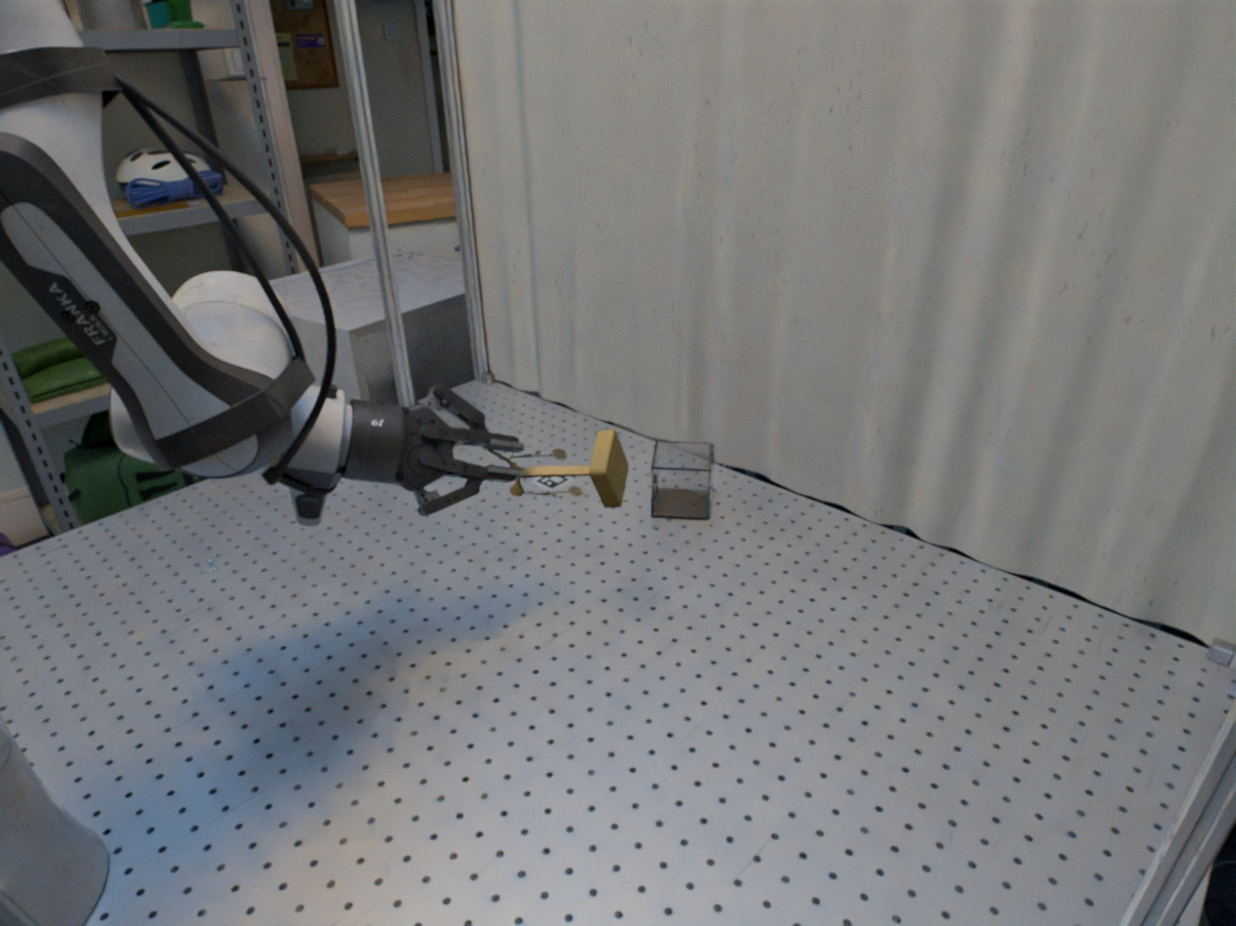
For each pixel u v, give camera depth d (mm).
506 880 564
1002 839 583
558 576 898
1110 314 727
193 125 2312
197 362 489
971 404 848
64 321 454
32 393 1919
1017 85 705
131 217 1899
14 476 2239
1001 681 732
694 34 909
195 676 760
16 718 711
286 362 580
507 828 603
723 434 1115
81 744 683
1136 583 794
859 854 576
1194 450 715
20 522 2271
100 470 2098
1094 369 755
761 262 974
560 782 641
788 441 1042
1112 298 721
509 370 1417
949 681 734
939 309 843
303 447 648
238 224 2502
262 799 630
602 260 1152
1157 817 595
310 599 868
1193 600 772
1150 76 637
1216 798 365
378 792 635
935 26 735
